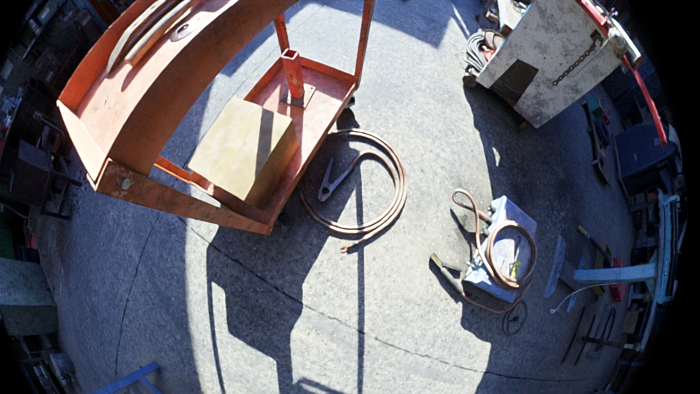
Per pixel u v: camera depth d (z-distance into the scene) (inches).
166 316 33.28
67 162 39.00
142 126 6.49
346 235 37.49
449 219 38.17
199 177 33.44
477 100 44.26
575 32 12.67
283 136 27.36
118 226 36.83
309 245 37.08
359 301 35.16
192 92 8.20
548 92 28.05
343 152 40.58
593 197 39.75
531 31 20.51
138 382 21.64
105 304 32.30
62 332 26.24
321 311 34.74
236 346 32.84
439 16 51.89
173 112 7.77
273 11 9.38
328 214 38.20
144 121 6.47
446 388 30.64
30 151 17.64
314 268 36.29
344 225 37.32
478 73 39.26
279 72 38.29
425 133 41.75
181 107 8.07
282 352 32.93
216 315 34.01
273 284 35.60
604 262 31.99
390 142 41.15
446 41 48.74
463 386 30.46
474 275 32.83
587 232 37.23
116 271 34.53
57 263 32.71
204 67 7.98
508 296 29.96
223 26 7.34
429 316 34.43
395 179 38.96
